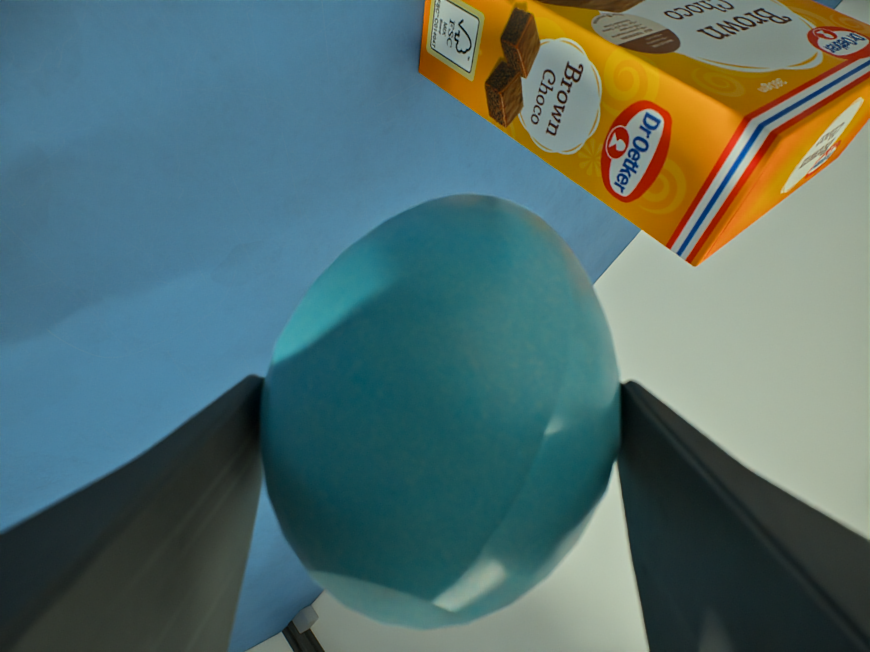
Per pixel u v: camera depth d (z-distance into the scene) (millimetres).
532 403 66
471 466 63
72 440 303
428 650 832
